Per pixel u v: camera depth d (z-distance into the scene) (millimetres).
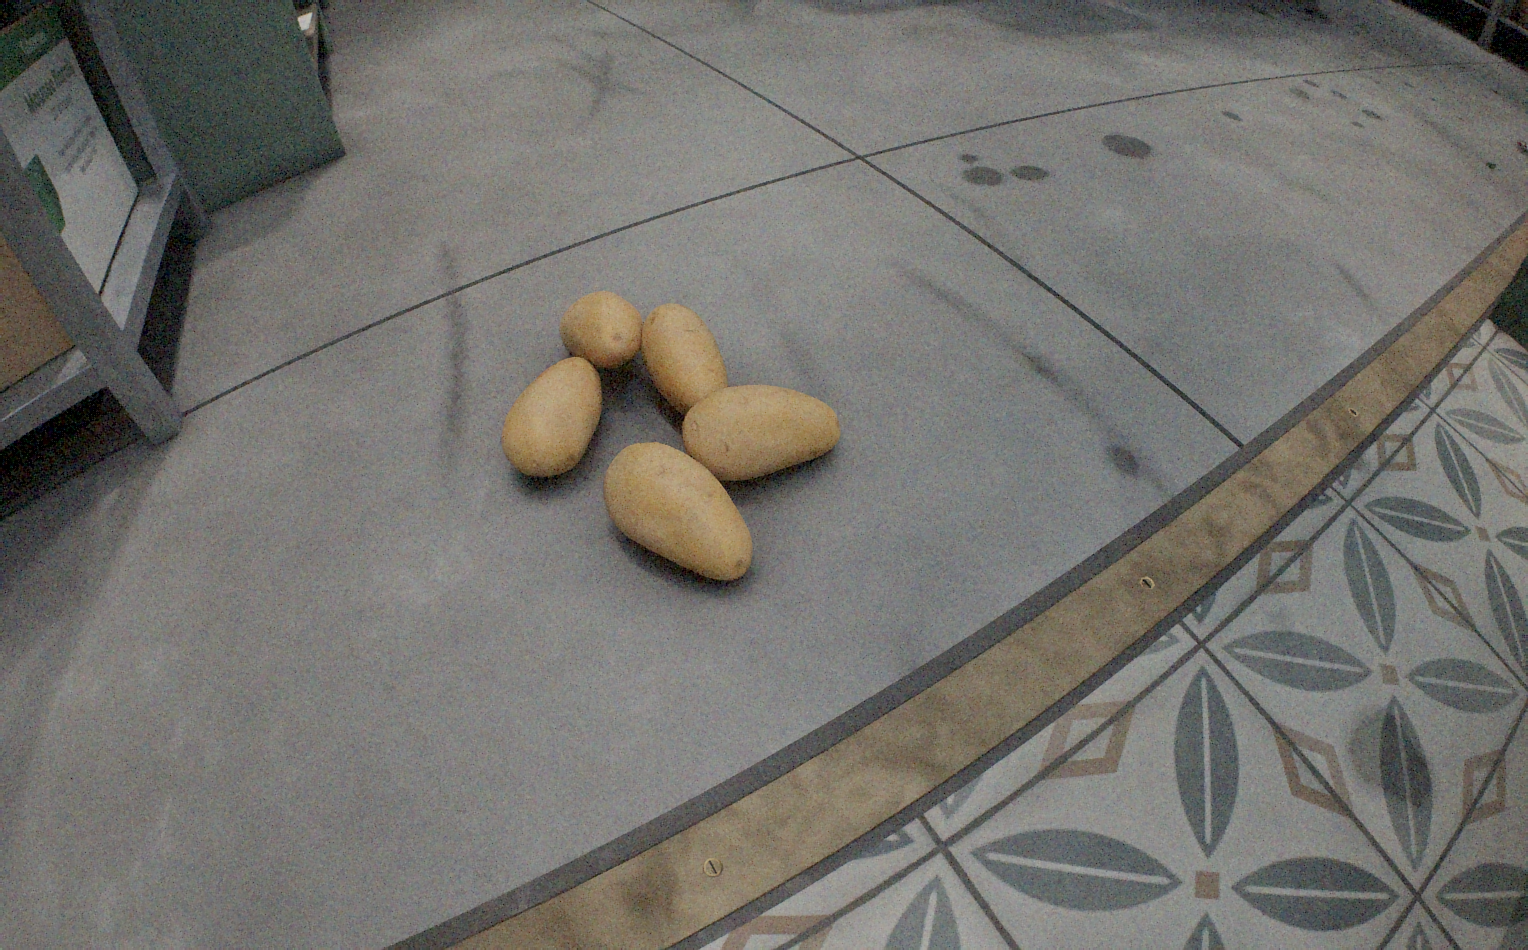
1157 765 341
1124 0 1339
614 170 755
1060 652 384
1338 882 289
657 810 337
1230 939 280
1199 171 769
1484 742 324
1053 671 377
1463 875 276
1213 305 592
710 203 698
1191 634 389
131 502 466
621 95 908
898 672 383
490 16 1281
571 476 474
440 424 509
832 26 1098
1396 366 542
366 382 543
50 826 297
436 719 365
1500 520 430
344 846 317
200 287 666
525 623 404
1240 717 354
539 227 682
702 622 404
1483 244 720
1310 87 1054
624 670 386
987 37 1074
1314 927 277
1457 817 298
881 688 377
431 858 317
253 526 450
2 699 347
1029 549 431
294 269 668
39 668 367
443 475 477
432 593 417
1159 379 527
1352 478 461
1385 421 499
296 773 340
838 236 653
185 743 345
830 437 460
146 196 633
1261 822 316
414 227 702
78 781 320
